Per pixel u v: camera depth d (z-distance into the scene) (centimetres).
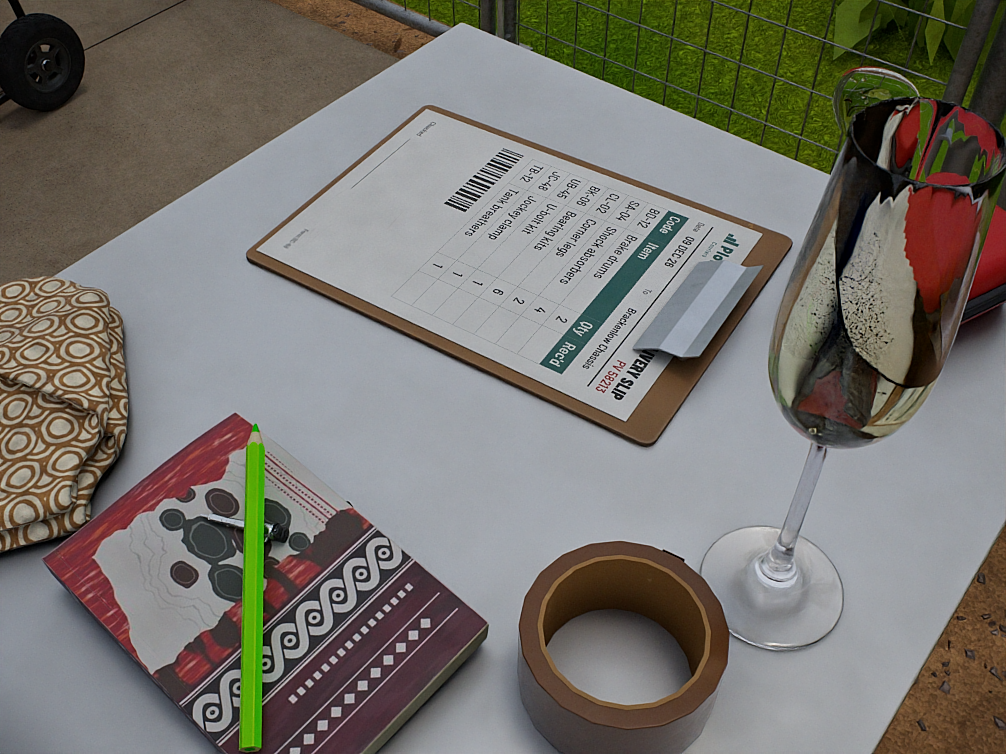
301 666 51.4
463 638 52.2
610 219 77.5
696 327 68.0
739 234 76.3
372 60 253.6
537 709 50.2
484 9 230.0
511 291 72.3
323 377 67.5
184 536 55.8
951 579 57.5
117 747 51.2
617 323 70.2
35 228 211.7
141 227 77.6
